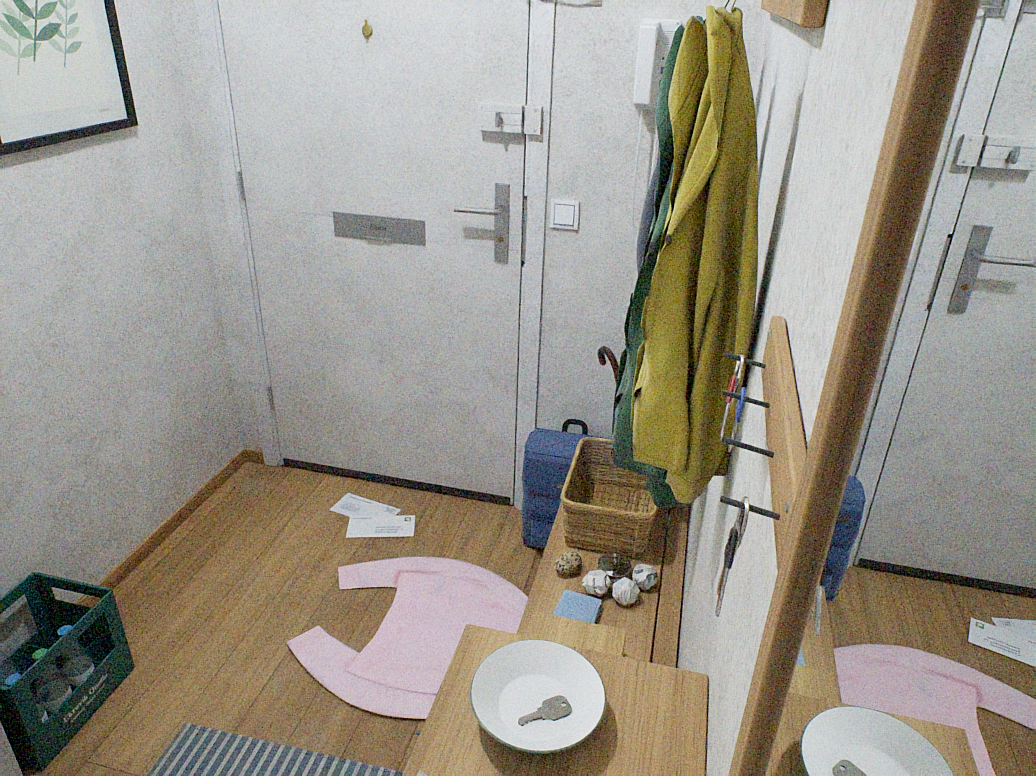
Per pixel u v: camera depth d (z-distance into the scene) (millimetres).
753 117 740
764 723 382
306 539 2463
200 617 2149
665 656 1480
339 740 1813
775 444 480
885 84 366
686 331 843
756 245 765
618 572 1649
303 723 1851
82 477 2070
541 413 2450
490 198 2172
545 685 786
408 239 2286
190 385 2475
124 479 2233
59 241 1887
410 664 1998
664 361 856
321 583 2284
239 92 2216
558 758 722
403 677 1959
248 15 2109
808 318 497
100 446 2120
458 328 2386
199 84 2235
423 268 2323
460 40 2000
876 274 273
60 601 1930
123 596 2213
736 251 821
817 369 439
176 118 2237
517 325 2331
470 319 2362
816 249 504
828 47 584
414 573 2317
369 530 2506
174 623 2126
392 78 2089
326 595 2240
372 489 2717
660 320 849
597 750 731
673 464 887
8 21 1662
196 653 2034
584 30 1916
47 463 1946
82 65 1871
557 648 807
